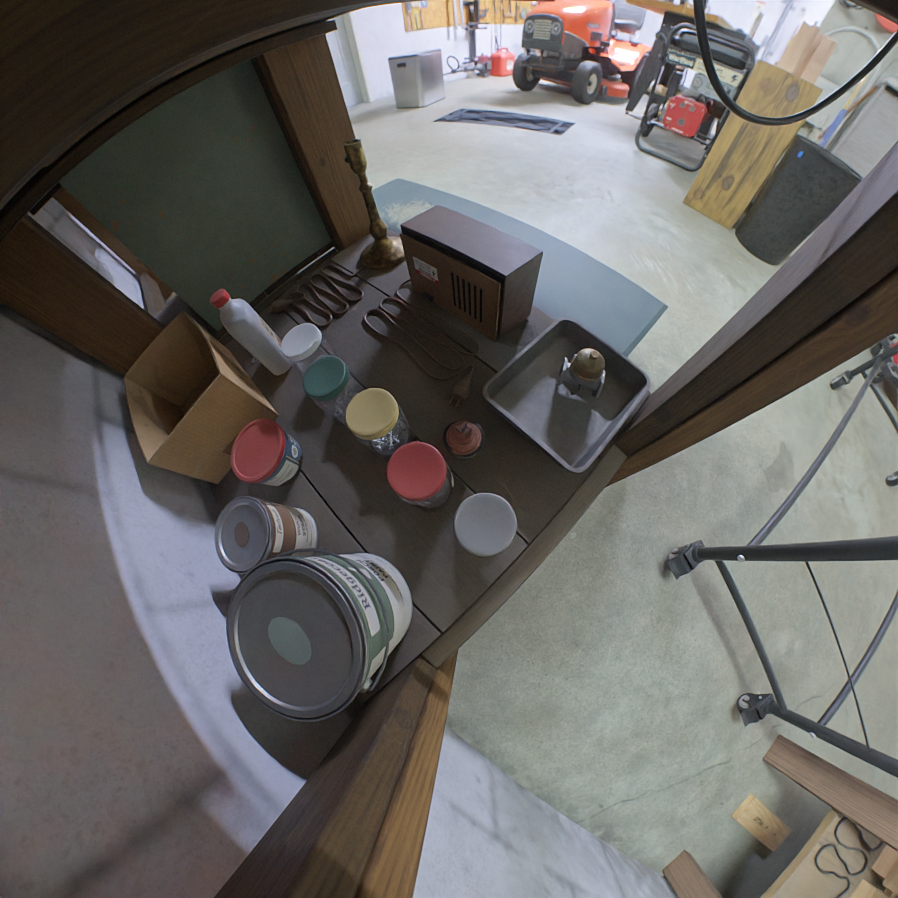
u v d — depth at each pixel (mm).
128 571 231
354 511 448
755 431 643
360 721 284
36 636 102
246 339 413
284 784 193
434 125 1384
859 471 571
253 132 326
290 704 207
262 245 532
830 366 133
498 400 483
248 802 151
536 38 1119
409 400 495
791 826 295
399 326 544
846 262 86
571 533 613
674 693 489
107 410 343
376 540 433
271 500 462
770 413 654
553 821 389
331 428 491
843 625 455
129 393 381
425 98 1529
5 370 163
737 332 206
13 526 124
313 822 108
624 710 492
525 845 294
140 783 99
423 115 1499
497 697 526
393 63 1247
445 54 1735
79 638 136
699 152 1253
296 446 458
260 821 143
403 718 242
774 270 841
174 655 215
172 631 234
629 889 260
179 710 174
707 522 591
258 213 467
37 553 137
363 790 137
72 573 164
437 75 1433
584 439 455
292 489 465
